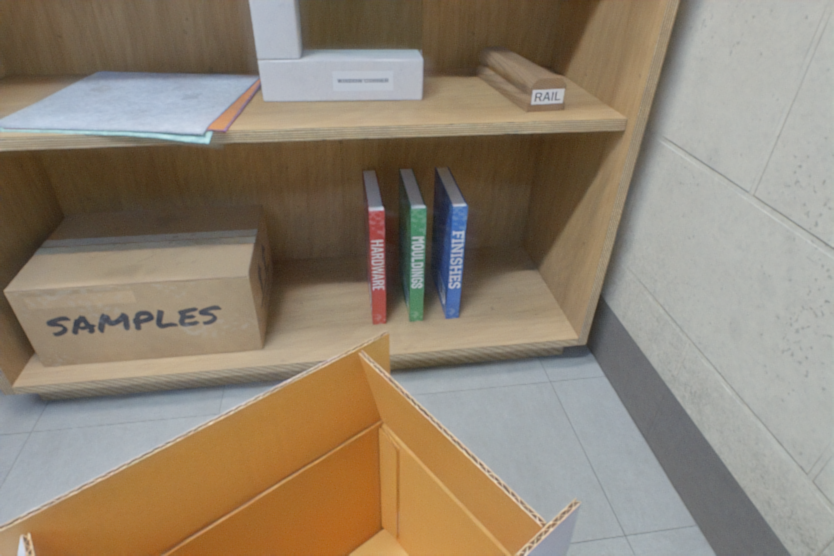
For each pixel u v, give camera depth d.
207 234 0.936
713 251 0.682
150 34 0.881
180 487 0.451
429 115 0.748
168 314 0.854
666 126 0.762
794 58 0.543
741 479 0.659
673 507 0.777
